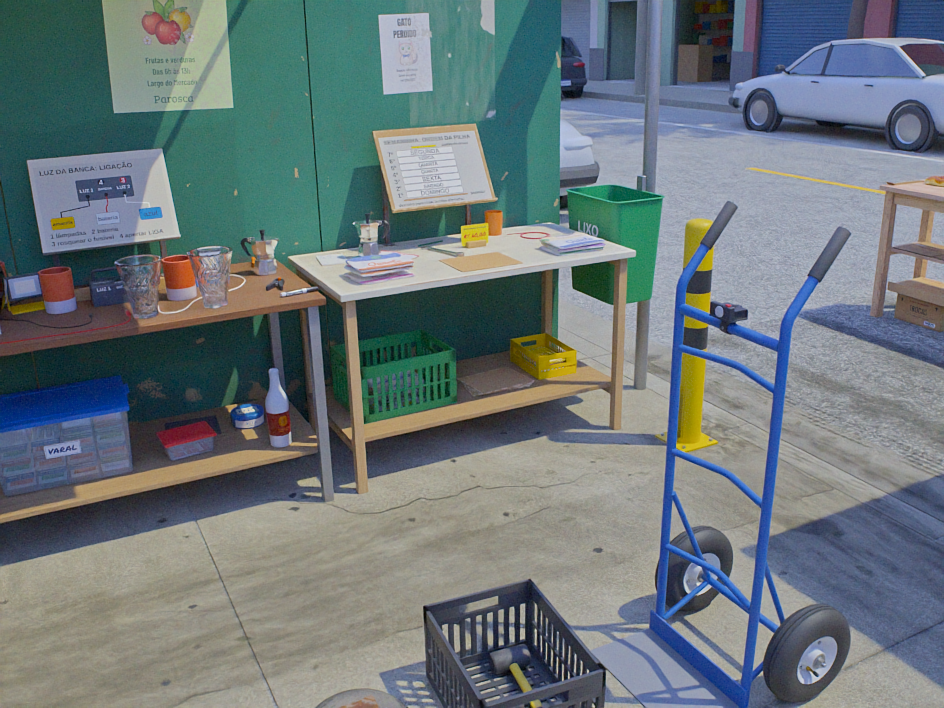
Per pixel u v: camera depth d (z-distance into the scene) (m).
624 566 2.787
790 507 3.098
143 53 3.076
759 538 2.023
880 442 3.558
